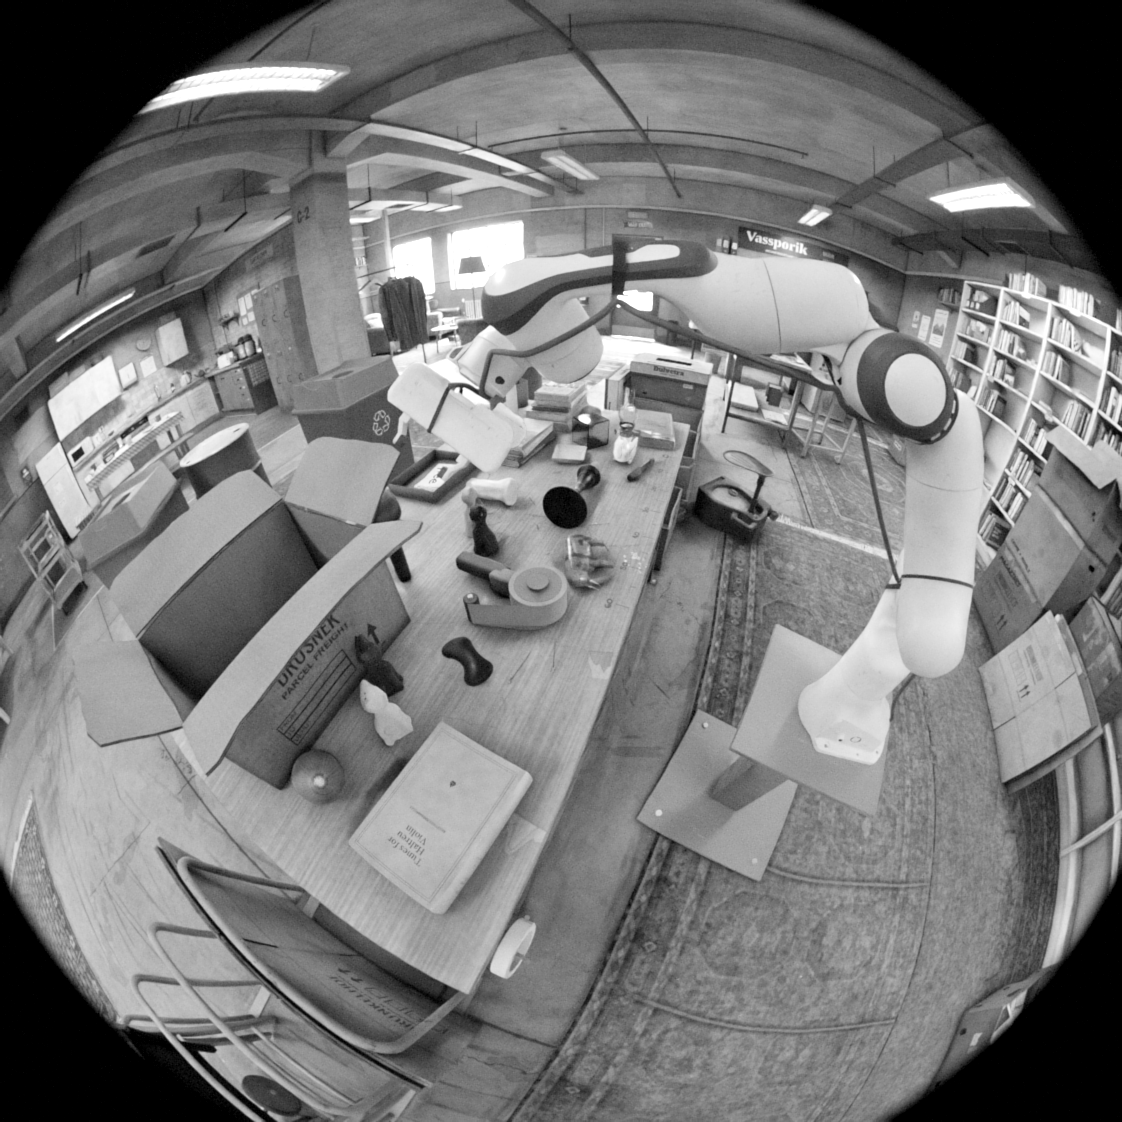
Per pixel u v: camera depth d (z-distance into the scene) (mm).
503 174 3394
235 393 4108
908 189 1243
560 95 1476
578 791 1079
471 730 483
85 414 2168
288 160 1162
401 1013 399
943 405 202
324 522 524
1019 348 1082
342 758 441
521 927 404
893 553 1875
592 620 617
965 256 1536
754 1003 529
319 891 306
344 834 367
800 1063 295
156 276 2339
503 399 2787
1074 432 669
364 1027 266
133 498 924
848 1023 353
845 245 3471
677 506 1766
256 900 520
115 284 1518
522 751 463
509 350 408
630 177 4069
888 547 399
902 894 642
